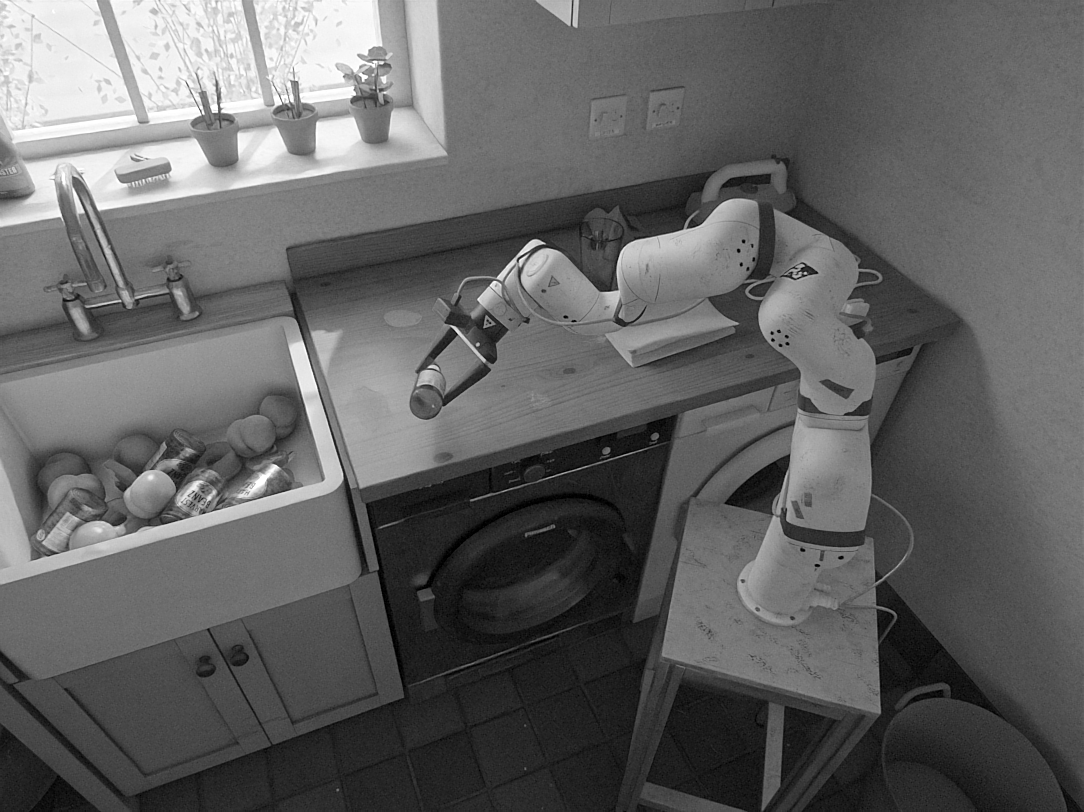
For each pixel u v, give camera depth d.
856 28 1.585
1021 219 1.353
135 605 1.163
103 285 1.162
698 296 0.922
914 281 1.614
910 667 1.934
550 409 1.292
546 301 1.064
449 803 1.676
